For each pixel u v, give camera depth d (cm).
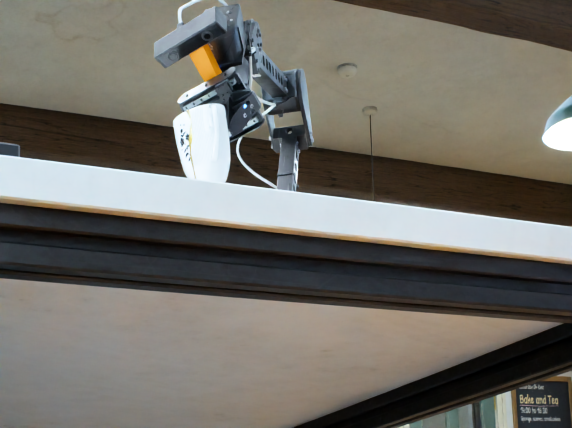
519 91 679.6
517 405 930.7
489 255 105.3
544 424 938.4
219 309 119.6
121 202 89.1
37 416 179.4
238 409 180.6
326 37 604.6
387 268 100.9
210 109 162.7
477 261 104.4
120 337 129.8
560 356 133.5
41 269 86.7
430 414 164.3
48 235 87.9
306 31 597.2
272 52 618.3
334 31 598.6
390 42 613.0
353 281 98.0
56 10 563.4
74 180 87.8
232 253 94.5
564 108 488.4
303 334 132.4
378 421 173.2
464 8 526.3
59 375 149.1
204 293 95.3
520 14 538.6
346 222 97.9
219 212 92.7
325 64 635.0
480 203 798.5
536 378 141.5
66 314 118.9
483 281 105.3
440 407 158.5
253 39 180.6
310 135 227.7
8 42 592.1
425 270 102.5
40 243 87.4
